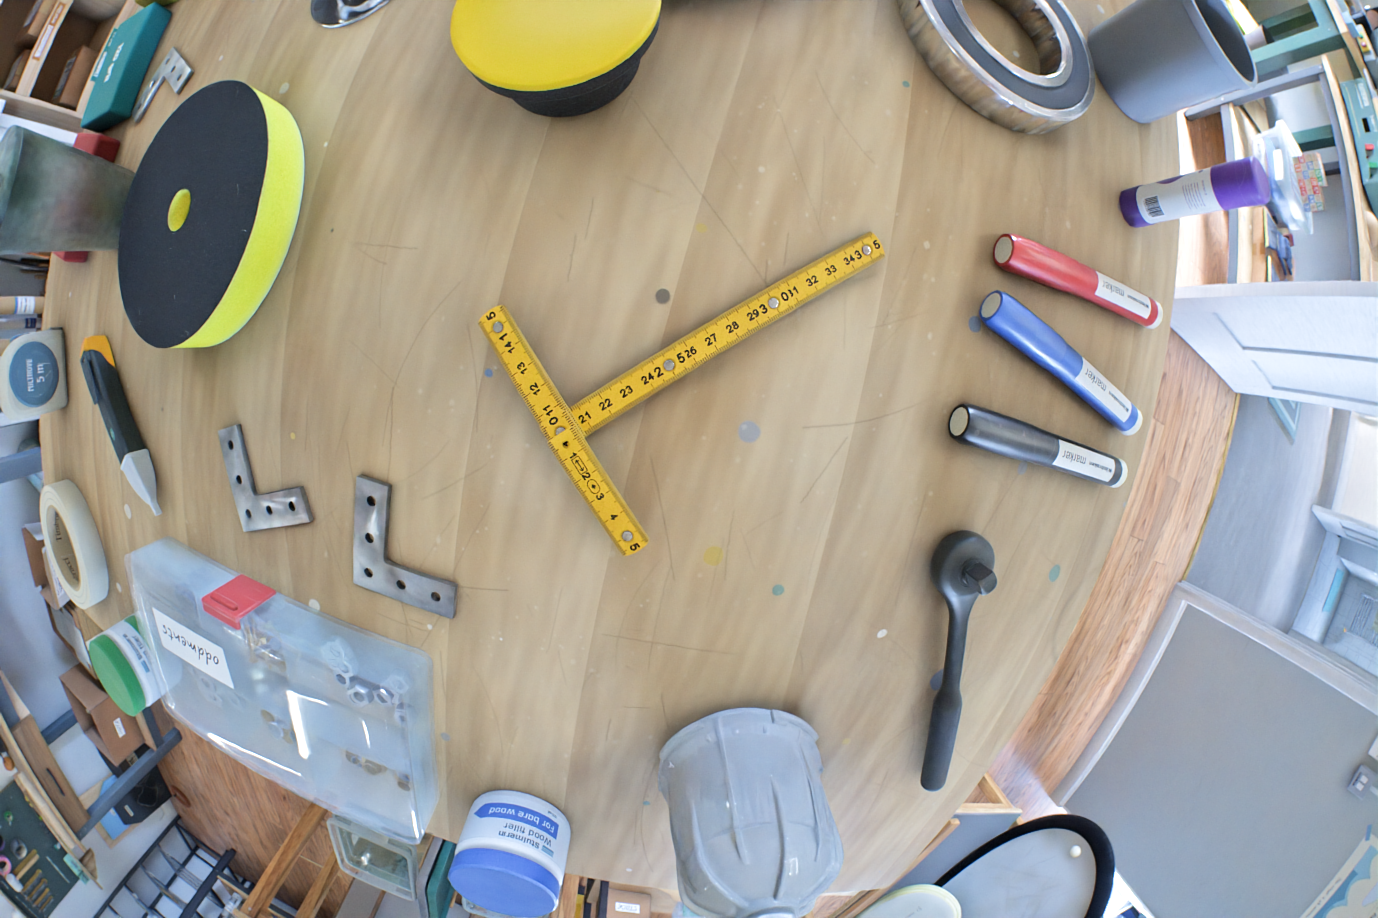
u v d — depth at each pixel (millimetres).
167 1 112
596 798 241
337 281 182
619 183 182
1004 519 219
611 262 188
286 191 159
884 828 263
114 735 827
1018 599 230
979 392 206
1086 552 228
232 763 1252
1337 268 566
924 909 904
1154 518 1209
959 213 189
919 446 209
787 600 220
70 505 171
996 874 870
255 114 133
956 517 217
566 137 177
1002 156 184
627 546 193
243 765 1252
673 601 217
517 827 210
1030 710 1322
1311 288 435
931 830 269
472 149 175
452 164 176
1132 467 220
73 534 169
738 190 185
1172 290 200
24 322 486
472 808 227
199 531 199
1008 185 187
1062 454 195
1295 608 1540
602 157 180
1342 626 1615
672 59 171
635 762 236
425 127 171
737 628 221
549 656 220
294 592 209
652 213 185
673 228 187
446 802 241
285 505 195
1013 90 155
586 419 189
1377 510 942
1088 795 1279
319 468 197
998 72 154
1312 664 540
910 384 204
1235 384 1084
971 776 258
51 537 170
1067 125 180
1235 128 696
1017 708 248
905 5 159
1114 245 194
